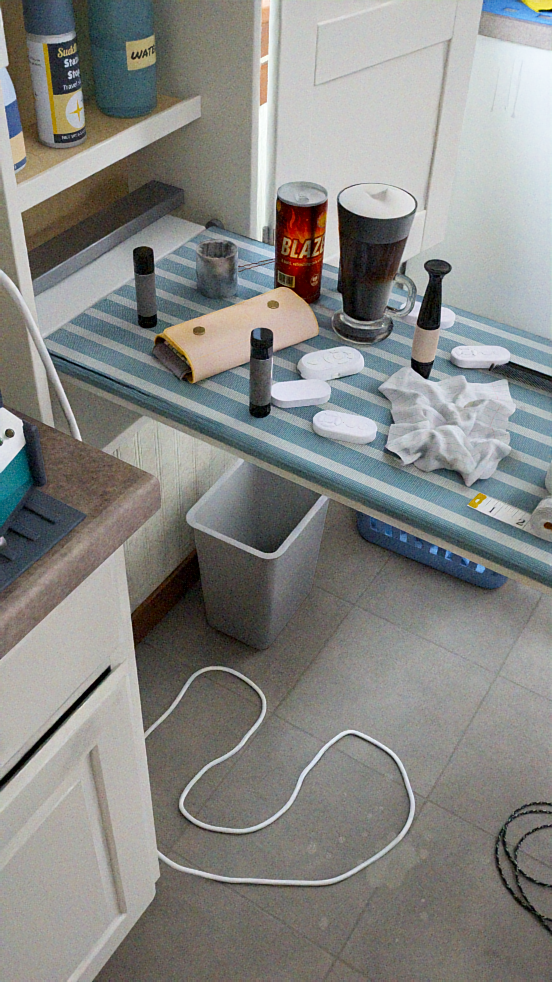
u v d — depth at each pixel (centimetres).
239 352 93.1
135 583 170.7
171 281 106.4
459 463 82.4
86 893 108.6
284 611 177.9
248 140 109.3
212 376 93.4
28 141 101.2
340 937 139.9
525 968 137.1
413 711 169.6
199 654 177.7
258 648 178.1
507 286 211.2
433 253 216.8
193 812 154.1
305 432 87.3
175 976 135.1
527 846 151.2
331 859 148.8
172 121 106.7
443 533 78.9
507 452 85.0
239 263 109.8
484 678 175.3
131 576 168.4
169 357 93.5
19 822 87.6
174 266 108.9
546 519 76.3
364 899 144.2
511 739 165.8
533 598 190.1
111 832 107.9
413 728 167.0
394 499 81.0
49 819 93.0
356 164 123.8
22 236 83.1
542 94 183.0
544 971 136.9
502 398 91.7
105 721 95.0
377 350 97.5
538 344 99.1
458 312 103.3
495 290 213.5
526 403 91.5
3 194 79.4
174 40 107.0
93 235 109.3
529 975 136.4
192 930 140.0
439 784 159.0
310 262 99.6
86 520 76.0
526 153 191.5
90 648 86.4
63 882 101.8
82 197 116.8
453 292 219.8
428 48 122.5
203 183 116.6
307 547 173.4
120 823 108.9
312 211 95.5
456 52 126.6
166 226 116.0
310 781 158.8
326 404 90.5
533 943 139.8
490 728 167.4
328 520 205.0
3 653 69.9
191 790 157.0
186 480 172.2
